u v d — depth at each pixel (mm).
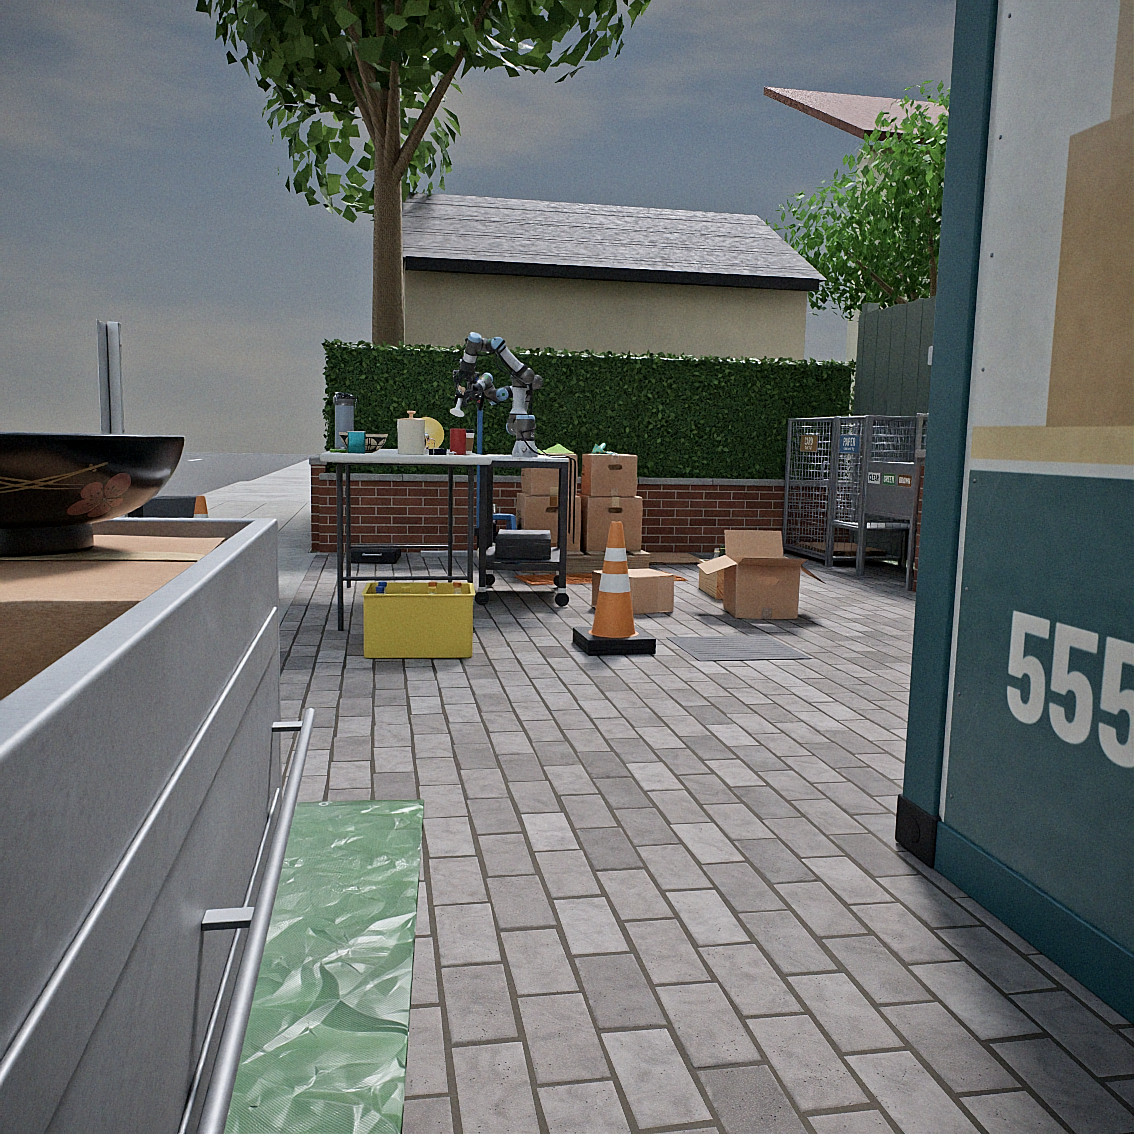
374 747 2638
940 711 1919
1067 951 1570
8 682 548
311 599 4945
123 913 355
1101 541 1505
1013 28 1709
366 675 3414
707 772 2494
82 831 320
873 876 1916
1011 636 1719
